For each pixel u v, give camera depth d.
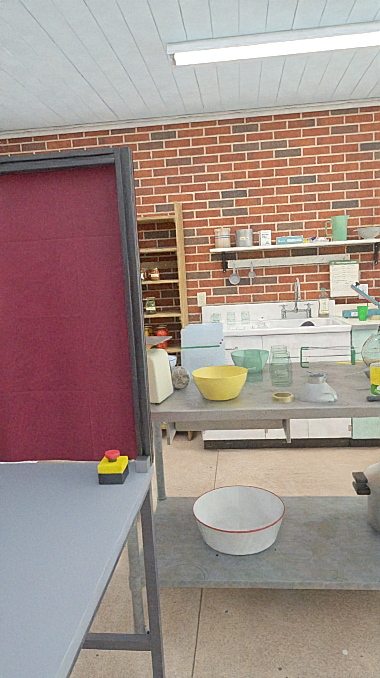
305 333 3.360
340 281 3.776
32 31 2.330
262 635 1.769
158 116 3.732
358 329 3.265
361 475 1.972
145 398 1.372
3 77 2.845
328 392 1.574
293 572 1.722
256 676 1.595
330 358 3.331
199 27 2.384
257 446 3.563
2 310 1.430
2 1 2.064
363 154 3.667
